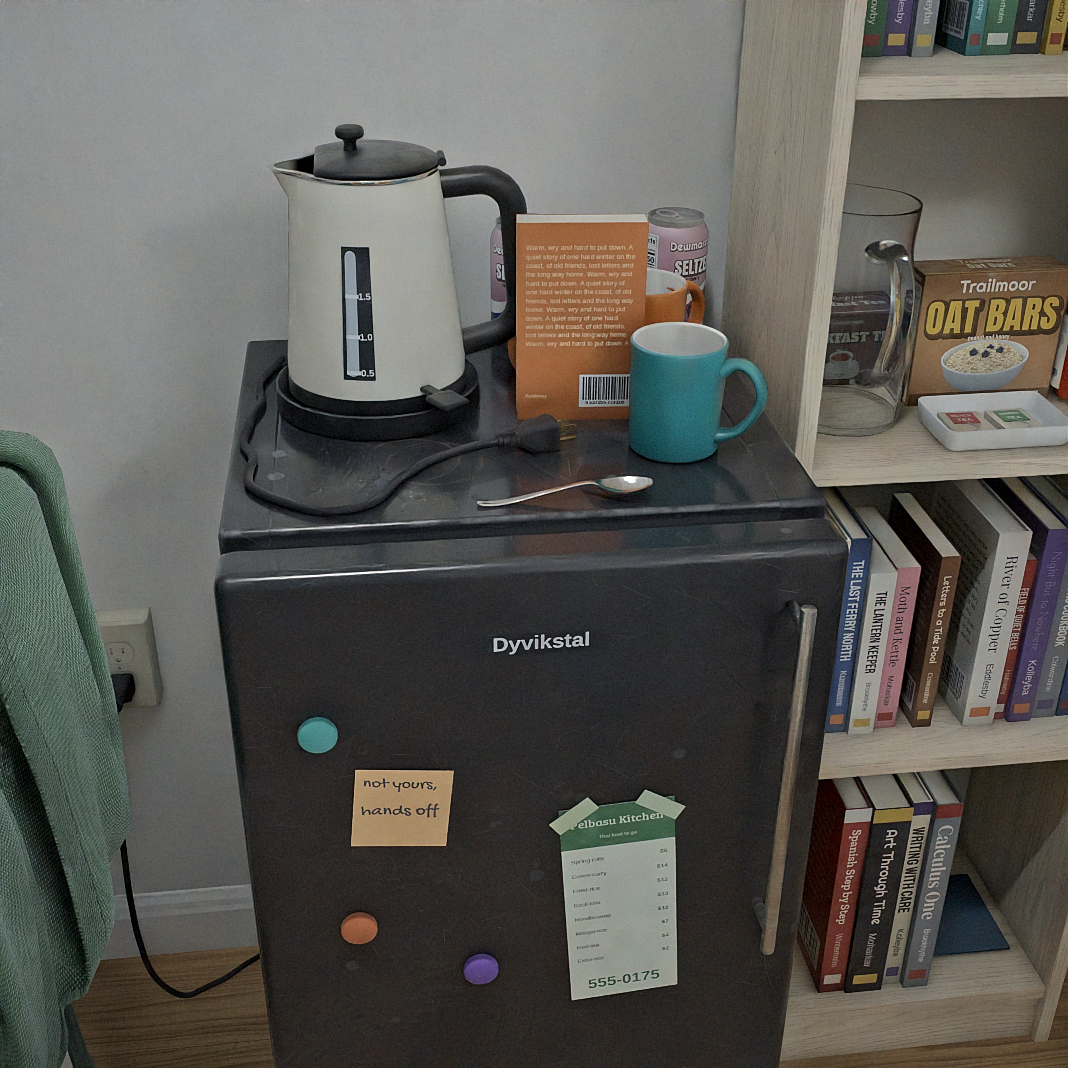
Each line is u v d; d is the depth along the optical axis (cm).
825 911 154.4
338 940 112.7
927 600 138.7
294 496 105.5
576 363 116.2
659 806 109.8
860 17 102.6
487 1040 120.8
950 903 171.2
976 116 135.1
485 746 105.0
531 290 112.8
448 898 112.1
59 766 91.8
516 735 104.9
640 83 131.3
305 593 96.3
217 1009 167.4
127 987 170.3
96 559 148.2
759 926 118.4
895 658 140.2
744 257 132.5
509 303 118.7
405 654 99.9
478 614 99.1
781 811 106.6
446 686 101.8
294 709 101.0
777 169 120.5
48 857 97.3
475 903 112.7
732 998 122.4
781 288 121.4
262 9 123.7
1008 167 138.1
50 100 125.0
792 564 100.6
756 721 107.3
